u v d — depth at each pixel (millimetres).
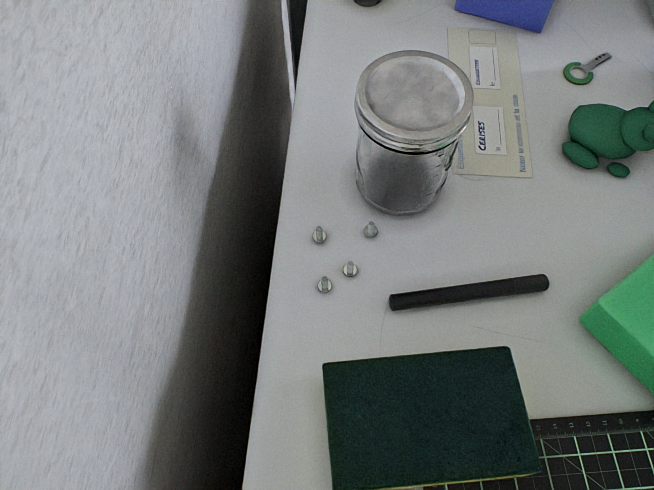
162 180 414
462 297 458
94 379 321
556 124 555
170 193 434
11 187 233
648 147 494
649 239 493
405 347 451
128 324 366
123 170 344
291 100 1147
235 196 669
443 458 373
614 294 425
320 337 456
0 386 234
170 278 446
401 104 413
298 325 461
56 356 278
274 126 940
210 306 580
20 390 248
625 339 418
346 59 601
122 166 342
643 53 599
